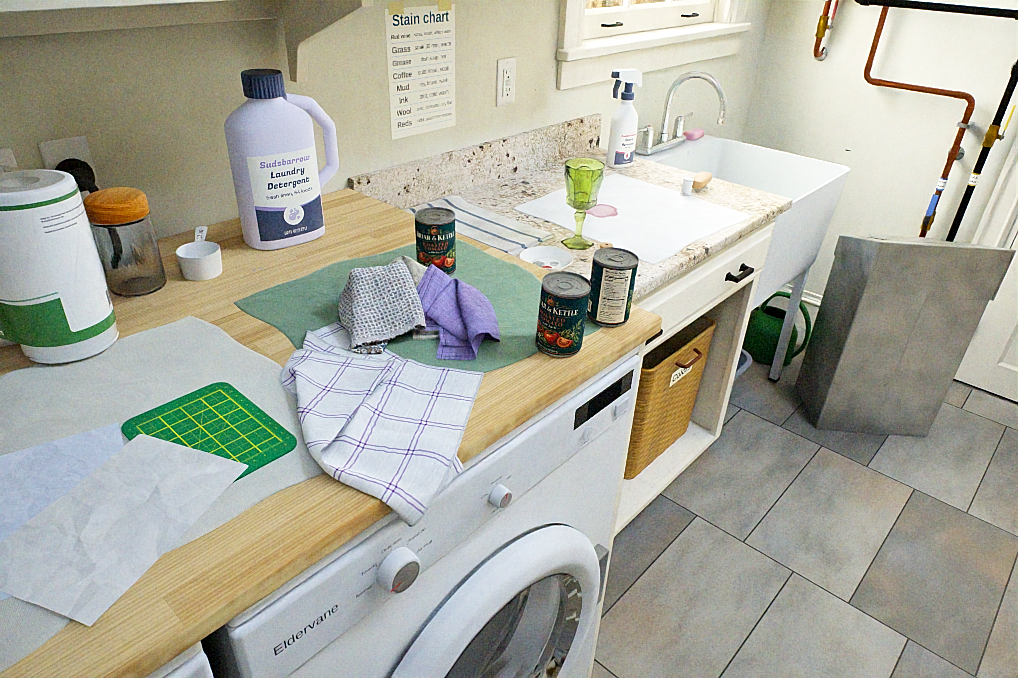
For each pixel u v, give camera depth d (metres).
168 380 0.873
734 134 2.886
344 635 0.767
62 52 1.035
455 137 1.702
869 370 2.303
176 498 0.695
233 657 0.664
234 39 1.216
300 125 1.154
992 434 2.454
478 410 0.842
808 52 2.654
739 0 2.462
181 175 1.237
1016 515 2.112
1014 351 2.559
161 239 1.244
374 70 1.455
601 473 1.140
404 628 0.858
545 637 1.260
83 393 0.843
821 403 2.414
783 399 2.595
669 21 2.304
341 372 0.894
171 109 1.182
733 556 1.936
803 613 1.782
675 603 1.795
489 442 0.823
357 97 1.449
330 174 1.268
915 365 2.278
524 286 1.131
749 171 2.479
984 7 2.172
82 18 1.021
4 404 0.820
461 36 1.596
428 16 1.504
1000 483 2.234
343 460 0.752
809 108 2.726
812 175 2.336
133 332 0.969
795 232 2.077
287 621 0.676
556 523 1.088
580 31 1.890
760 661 1.660
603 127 2.158
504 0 1.652
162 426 0.791
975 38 2.292
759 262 1.804
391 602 0.813
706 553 1.942
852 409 2.389
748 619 1.761
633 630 1.722
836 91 2.637
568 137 2.007
